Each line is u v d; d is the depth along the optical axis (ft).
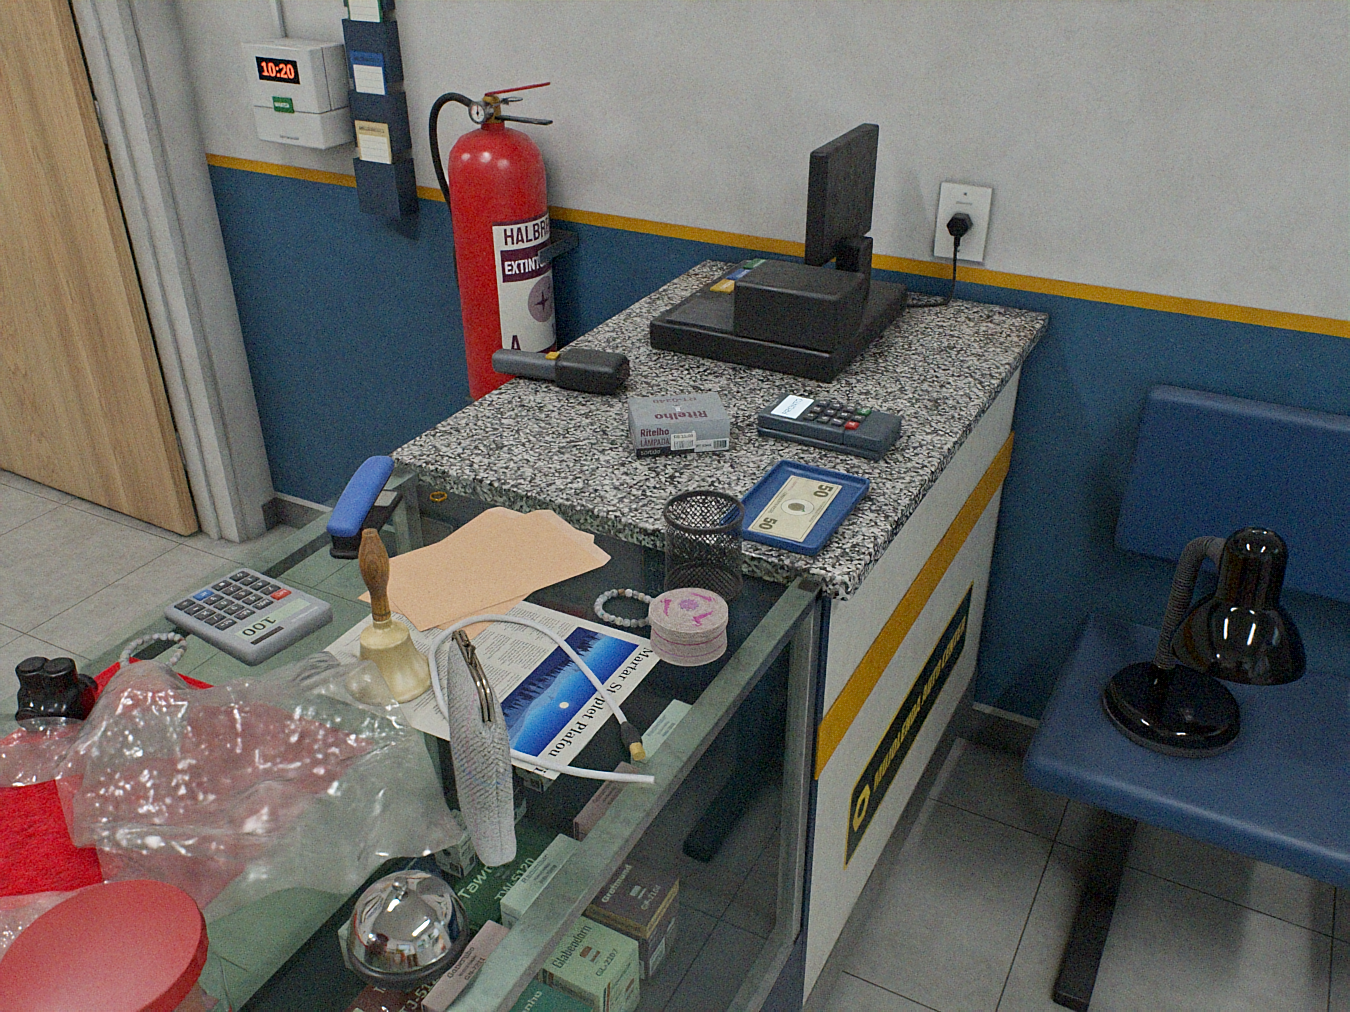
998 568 7.227
